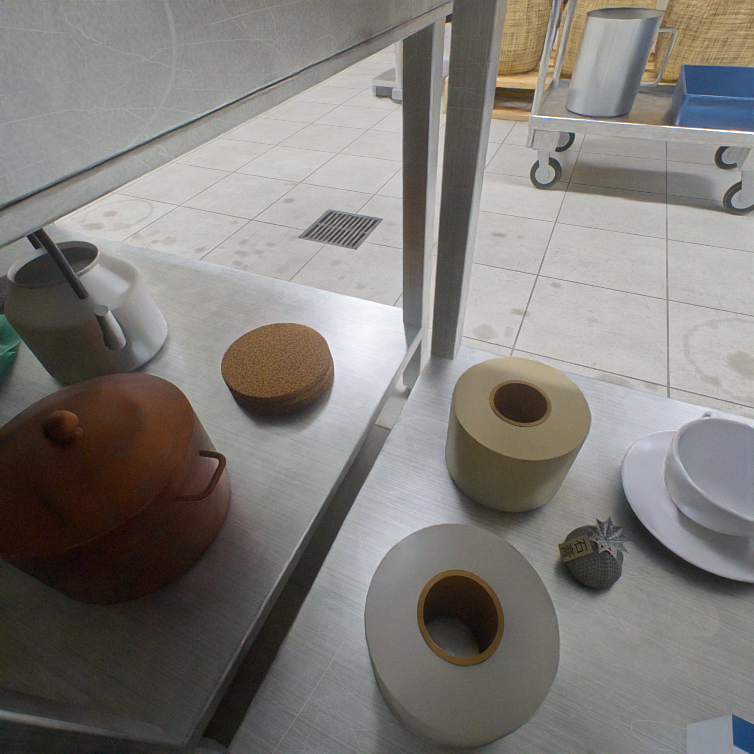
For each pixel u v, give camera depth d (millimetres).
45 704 243
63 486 361
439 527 333
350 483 725
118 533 359
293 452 551
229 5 189
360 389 621
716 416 432
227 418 594
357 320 729
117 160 163
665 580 393
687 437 429
